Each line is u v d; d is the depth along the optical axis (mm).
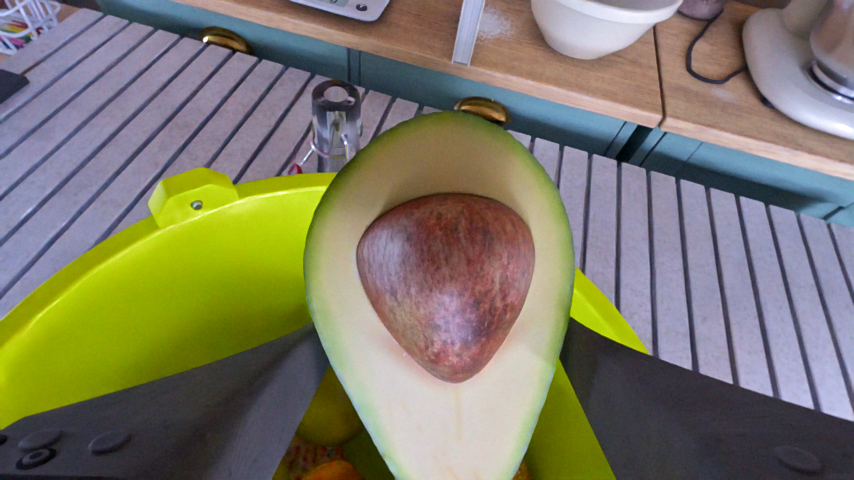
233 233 255
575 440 259
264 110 630
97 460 54
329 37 682
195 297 268
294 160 584
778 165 703
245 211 248
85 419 63
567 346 115
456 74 679
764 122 673
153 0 744
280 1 696
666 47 764
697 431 58
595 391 93
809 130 676
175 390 73
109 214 503
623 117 667
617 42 643
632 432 74
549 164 640
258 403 78
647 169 773
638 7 713
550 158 648
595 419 93
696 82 713
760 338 518
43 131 559
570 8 597
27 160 531
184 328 274
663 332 506
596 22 607
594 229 581
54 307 199
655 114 652
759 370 494
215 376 79
